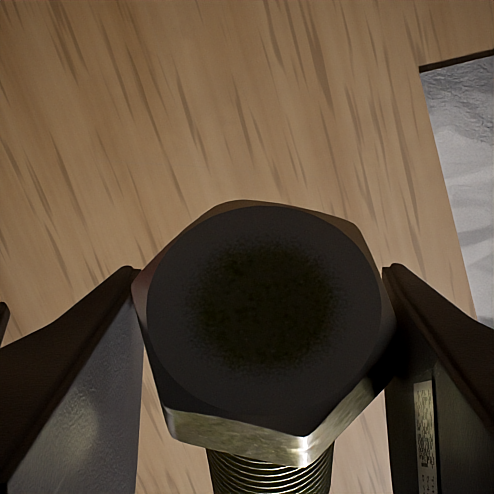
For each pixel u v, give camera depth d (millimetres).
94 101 265
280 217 141
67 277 295
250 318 134
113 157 274
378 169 273
